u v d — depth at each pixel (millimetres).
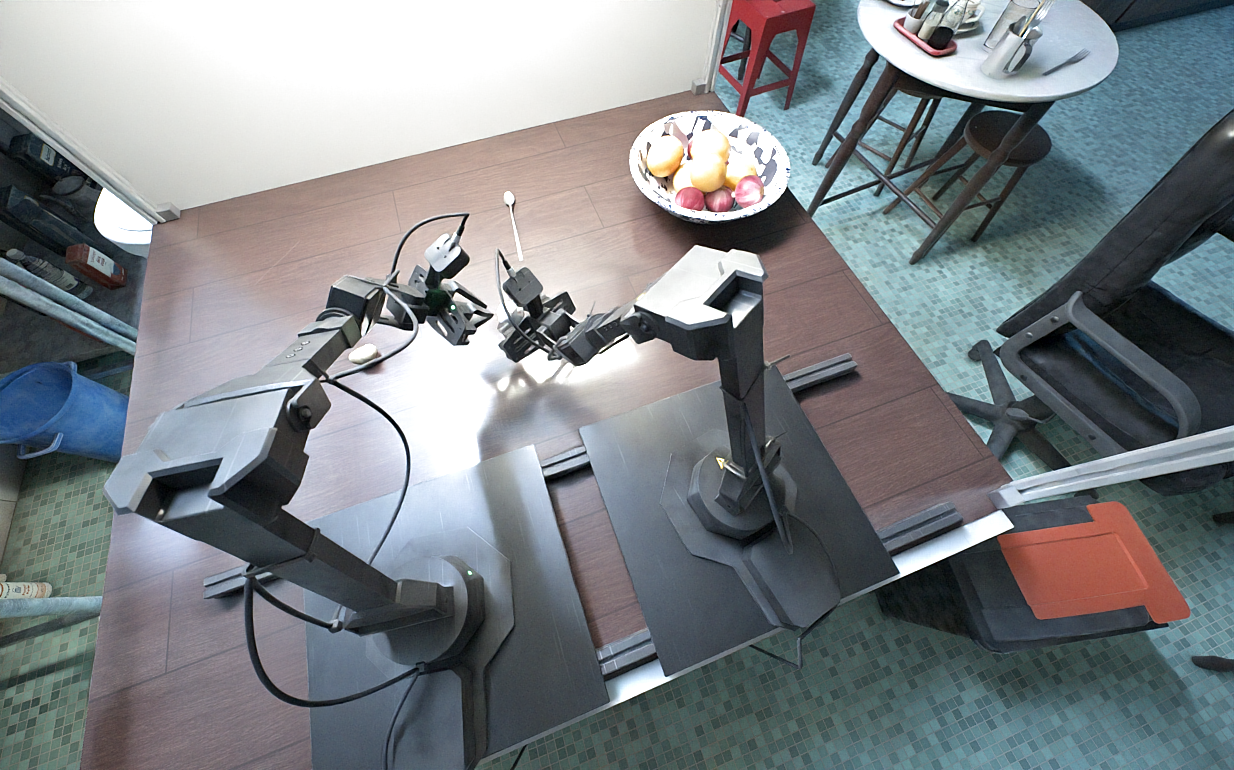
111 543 690
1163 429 973
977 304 1783
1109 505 947
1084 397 1051
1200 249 1901
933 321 1749
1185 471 952
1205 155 722
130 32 741
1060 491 630
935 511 674
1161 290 1156
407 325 604
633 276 915
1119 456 555
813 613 562
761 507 593
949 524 665
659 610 612
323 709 565
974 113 1719
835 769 1144
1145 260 847
